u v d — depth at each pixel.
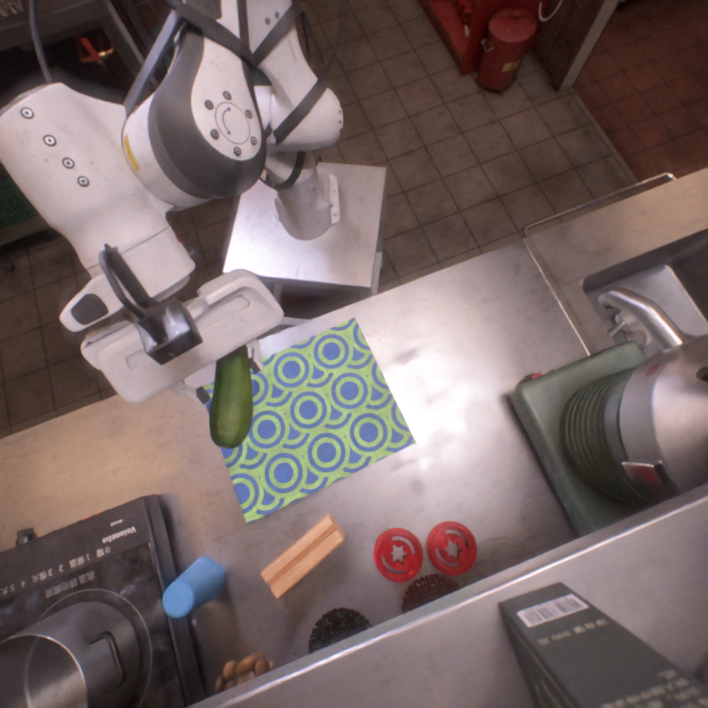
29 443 0.747
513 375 0.736
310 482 0.701
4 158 0.301
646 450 0.414
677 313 0.920
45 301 1.761
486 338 0.757
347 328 0.773
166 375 0.422
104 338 0.397
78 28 1.159
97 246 0.336
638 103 1.883
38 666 0.593
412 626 0.250
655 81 1.912
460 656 0.244
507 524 0.670
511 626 0.230
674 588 0.248
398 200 1.809
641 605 0.246
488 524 0.672
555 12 1.767
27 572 0.635
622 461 0.482
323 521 0.648
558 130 1.866
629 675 0.157
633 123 1.855
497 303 0.775
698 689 0.141
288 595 0.658
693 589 0.247
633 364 0.656
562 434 0.623
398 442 0.712
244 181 0.344
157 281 0.361
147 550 0.630
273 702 0.242
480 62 1.855
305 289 1.715
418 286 0.792
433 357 0.753
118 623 0.584
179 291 1.742
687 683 0.145
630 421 0.437
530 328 0.758
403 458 0.707
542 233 0.809
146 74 0.326
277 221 1.073
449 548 0.665
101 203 0.323
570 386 0.652
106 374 0.399
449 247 1.734
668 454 0.391
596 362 0.660
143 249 0.348
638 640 0.175
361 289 1.031
